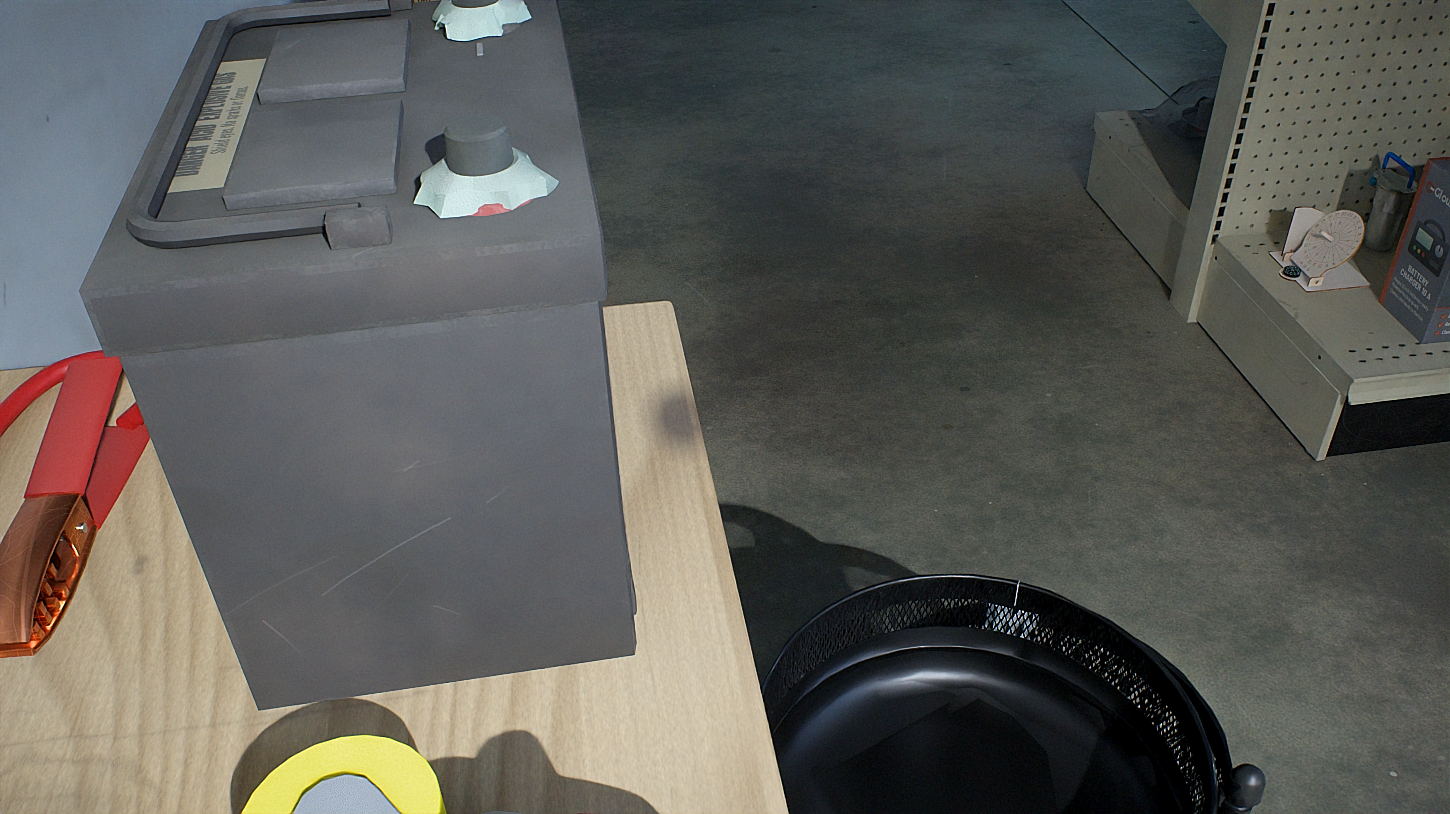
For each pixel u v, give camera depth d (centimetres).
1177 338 207.2
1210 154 196.9
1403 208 191.6
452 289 32.1
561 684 41.3
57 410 48.5
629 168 264.3
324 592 37.9
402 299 32.1
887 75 300.8
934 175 257.5
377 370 33.5
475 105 38.7
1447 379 171.9
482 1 43.4
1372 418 177.6
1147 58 304.7
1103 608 158.9
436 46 42.8
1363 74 187.6
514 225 32.3
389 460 35.3
